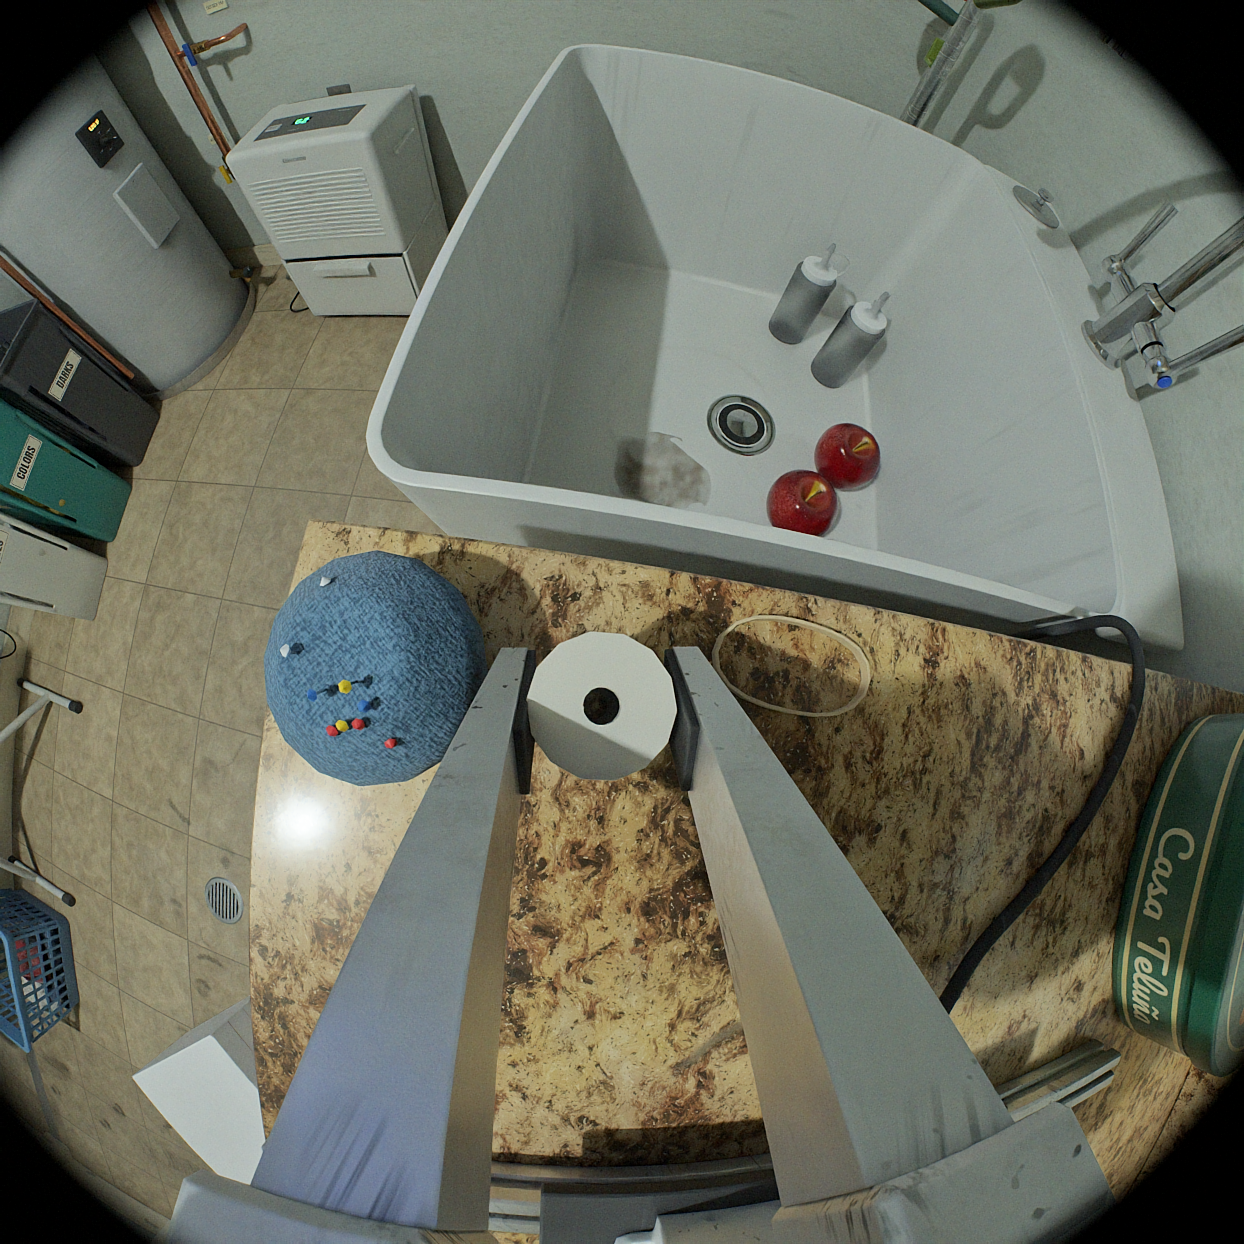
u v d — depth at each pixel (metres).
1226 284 0.170
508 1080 0.121
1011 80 0.336
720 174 0.449
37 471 0.703
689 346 0.592
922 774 0.147
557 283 0.517
